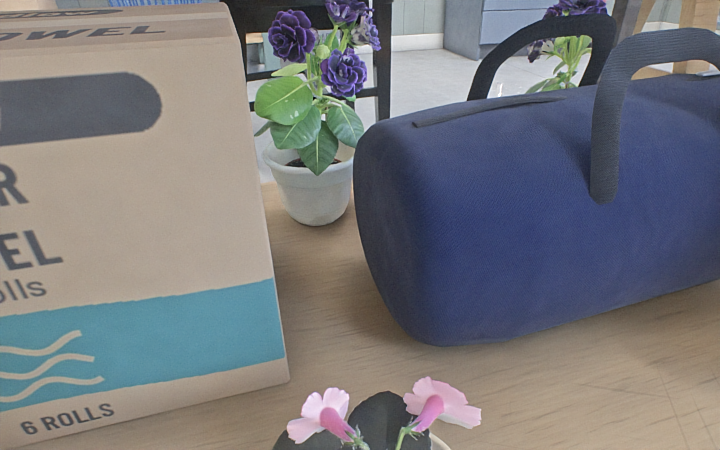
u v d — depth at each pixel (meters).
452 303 0.341
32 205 0.256
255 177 0.289
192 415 0.369
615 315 0.466
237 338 0.352
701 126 0.369
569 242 0.334
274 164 0.558
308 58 0.542
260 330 0.355
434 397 0.272
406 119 0.401
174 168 0.270
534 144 0.342
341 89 0.517
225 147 0.273
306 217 0.604
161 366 0.344
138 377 0.343
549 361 0.415
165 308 0.318
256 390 0.390
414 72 2.289
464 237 0.318
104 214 0.271
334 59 0.508
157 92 0.246
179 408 0.375
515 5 2.398
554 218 0.326
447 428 0.357
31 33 0.267
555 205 0.327
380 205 0.396
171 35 0.252
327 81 0.513
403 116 0.414
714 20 0.814
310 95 0.535
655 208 0.348
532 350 0.427
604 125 0.323
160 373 0.347
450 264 0.323
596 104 0.320
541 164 0.333
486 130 0.355
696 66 0.833
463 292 0.336
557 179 0.330
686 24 0.814
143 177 0.267
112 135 0.250
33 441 0.345
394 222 0.365
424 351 0.428
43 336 0.301
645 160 0.348
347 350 0.430
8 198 0.251
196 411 0.372
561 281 0.346
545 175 0.330
